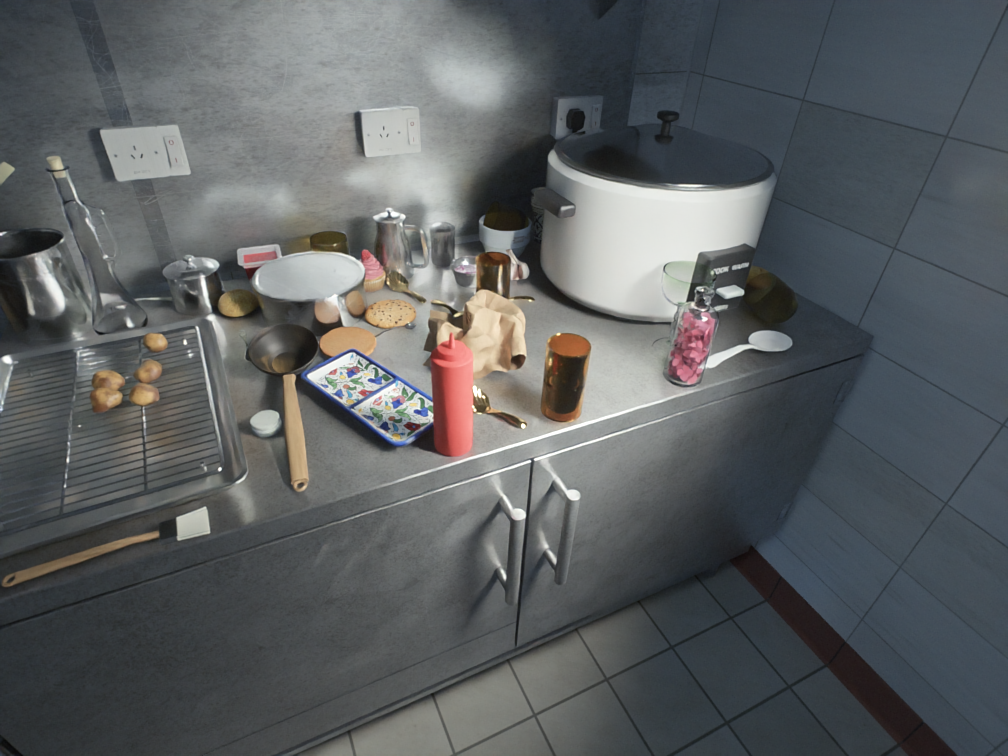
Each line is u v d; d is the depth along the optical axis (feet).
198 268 3.566
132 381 2.958
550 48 4.162
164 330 3.416
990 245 3.137
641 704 4.531
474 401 3.008
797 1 3.791
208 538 2.307
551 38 4.125
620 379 3.243
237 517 2.390
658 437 3.282
